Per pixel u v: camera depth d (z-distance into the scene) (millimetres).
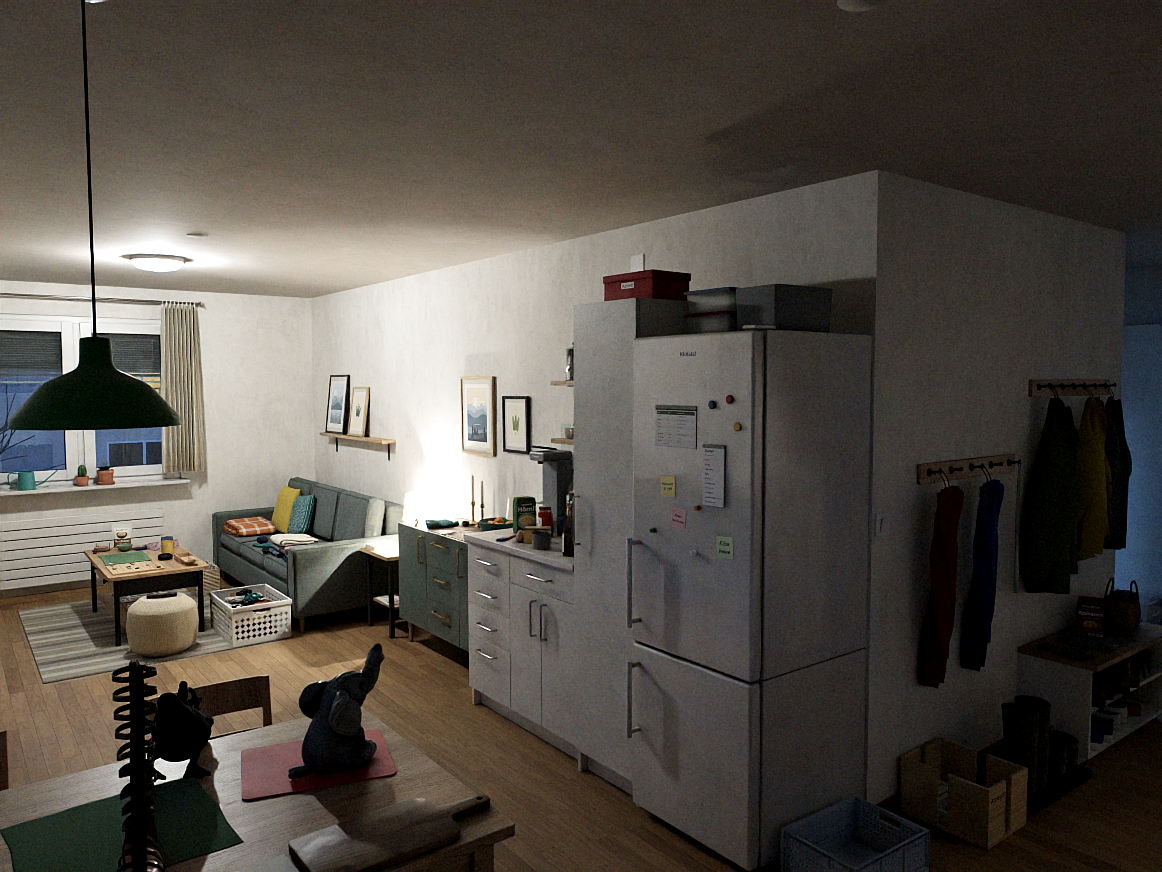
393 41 1900
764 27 1830
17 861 1662
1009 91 2240
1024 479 3846
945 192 3340
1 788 2146
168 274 5980
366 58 2000
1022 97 2288
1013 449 3770
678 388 3002
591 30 1844
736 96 2274
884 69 2079
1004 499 3741
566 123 2507
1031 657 3832
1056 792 3442
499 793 3454
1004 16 1778
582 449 3513
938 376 3370
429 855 1680
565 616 3689
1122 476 4118
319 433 7660
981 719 3705
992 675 3747
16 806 1879
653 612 3153
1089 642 3886
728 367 2809
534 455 4484
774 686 2857
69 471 6609
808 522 2928
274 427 7548
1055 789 3461
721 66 2057
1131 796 3415
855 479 3082
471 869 1792
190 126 2527
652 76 2123
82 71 2078
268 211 3786
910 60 2021
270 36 1871
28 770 3670
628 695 3195
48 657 5163
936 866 2927
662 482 3086
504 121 2486
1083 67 2070
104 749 3879
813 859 2758
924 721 3423
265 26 1819
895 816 2947
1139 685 4004
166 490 7035
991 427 3643
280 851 1696
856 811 3080
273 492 7569
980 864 2938
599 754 3498
